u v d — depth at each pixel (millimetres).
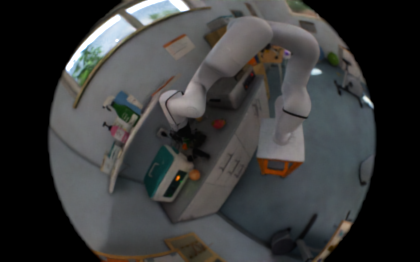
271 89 1761
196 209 752
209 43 792
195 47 733
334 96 790
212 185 788
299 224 568
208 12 534
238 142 856
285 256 324
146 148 783
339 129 652
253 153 1303
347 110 527
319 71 1126
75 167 181
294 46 95
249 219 964
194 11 448
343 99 604
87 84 217
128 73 462
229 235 723
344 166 444
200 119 932
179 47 635
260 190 1100
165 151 655
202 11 490
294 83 203
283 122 286
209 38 720
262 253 455
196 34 657
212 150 713
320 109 985
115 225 211
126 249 124
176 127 336
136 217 396
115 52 285
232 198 1233
